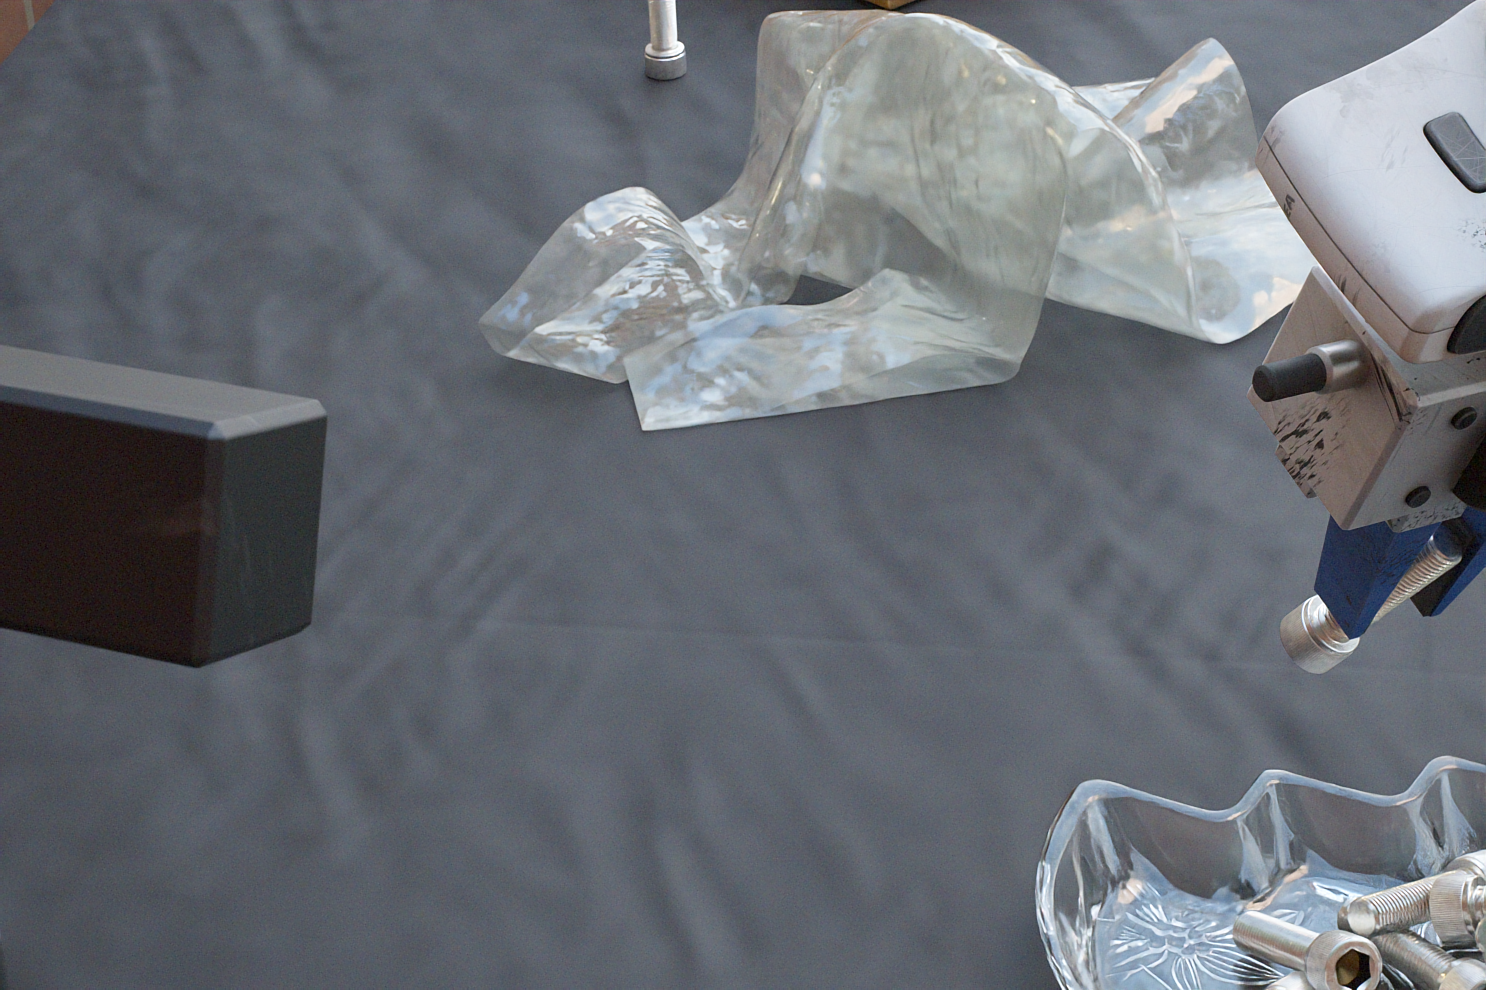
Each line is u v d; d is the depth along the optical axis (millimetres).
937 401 1260
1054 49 1519
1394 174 731
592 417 1262
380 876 1033
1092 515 1187
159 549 385
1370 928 944
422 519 1207
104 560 388
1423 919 956
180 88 1530
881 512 1196
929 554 1171
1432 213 725
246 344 1323
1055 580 1154
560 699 1108
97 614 389
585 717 1099
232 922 1018
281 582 398
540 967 993
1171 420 1240
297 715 1108
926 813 1047
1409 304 717
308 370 1303
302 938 1010
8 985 460
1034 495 1200
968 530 1183
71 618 390
